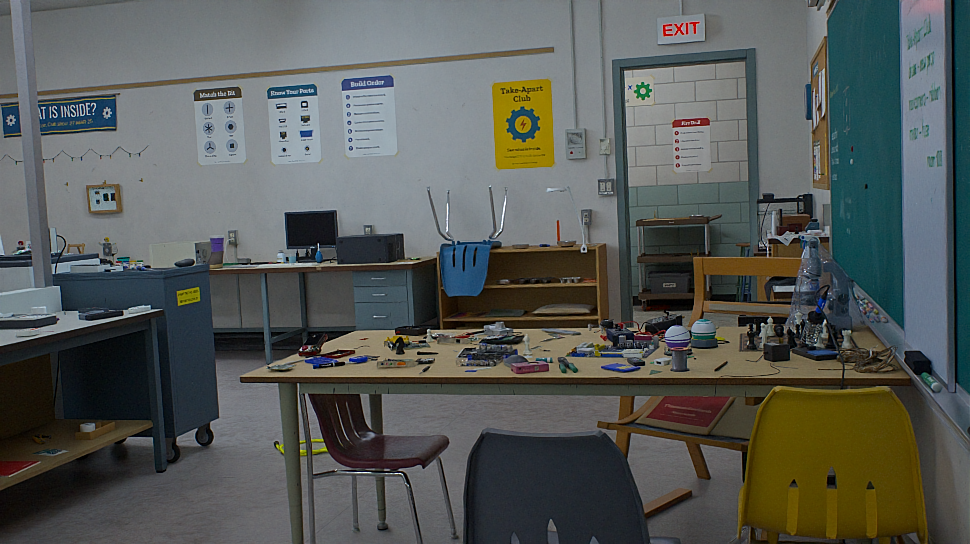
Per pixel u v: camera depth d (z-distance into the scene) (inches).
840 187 179.76
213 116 322.32
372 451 134.43
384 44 305.19
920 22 90.21
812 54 252.17
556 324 298.27
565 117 292.83
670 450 180.03
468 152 301.43
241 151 320.88
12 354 145.79
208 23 319.84
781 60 275.85
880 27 121.39
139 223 333.08
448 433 200.76
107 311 178.52
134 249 334.49
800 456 82.03
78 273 187.51
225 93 320.47
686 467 168.87
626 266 291.72
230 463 185.79
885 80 118.27
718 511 145.72
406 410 224.02
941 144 81.95
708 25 280.02
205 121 323.23
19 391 177.27
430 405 228.07
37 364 181.91
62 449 163.59
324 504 158.14
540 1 291.62
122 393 187.58
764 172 279.74
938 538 94.18
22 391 178.00
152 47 325.82
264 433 208.47
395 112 306.27
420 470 174.91
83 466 188.78
